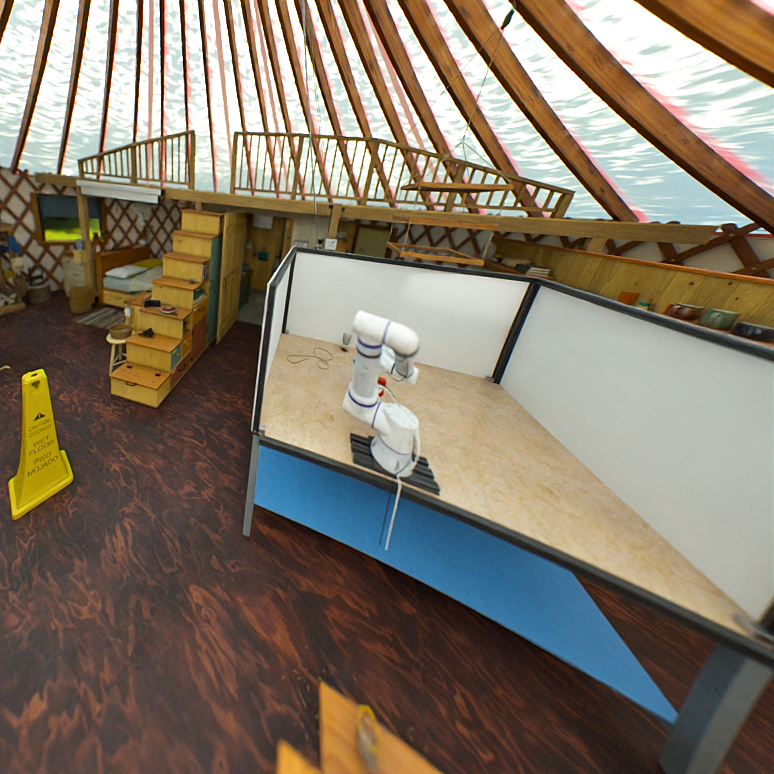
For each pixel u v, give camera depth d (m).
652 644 1.806
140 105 3.425
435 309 2.399
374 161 3.121
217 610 1.580
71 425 2.538
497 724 1.451
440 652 1.579
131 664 1.433
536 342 2.104
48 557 1.738
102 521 1.891
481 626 1.688
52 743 1.296
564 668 1.638
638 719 1.574
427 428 1.812
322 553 1.833
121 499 2.008
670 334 1.479
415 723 1.403
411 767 1.061
